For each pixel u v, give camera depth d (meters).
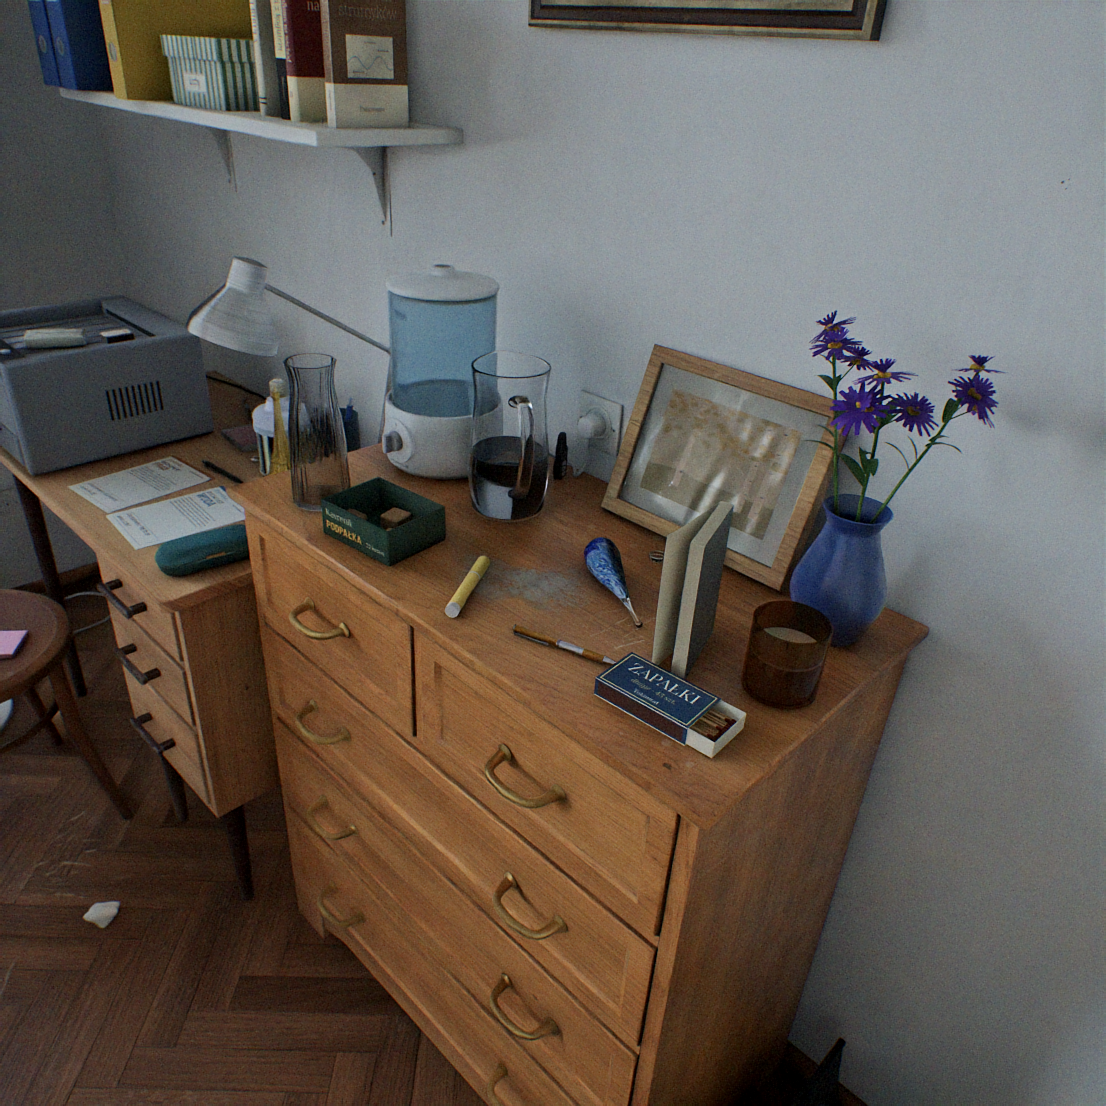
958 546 1.018
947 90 0.875
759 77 1.006
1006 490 0.960
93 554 2.726
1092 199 0.819
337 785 1.362
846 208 0.984
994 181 0.872
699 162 1.095
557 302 1.341
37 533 1.995
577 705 0.890
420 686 1.085
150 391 1.723
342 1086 1.444
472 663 0.954
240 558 1.417
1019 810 1.071
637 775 0.814
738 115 1.039
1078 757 0.999
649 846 0.851
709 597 0.947
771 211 1.048
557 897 1.014
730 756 0.837
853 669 0.970
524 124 1.274
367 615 1.121
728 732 0.840
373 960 1.501
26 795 1.947
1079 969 1.083
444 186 1.436
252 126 1.306
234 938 1.668
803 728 0.879
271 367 2.049
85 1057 1.462
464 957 1.247
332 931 1.639
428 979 1.368
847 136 0.958
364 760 1.272
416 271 1.293
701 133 1.080
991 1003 1.192
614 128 1.167
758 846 0.948
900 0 0.879
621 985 0.977
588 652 0.955
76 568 2.700
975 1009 1.214
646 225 1.181
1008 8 0.818
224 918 1.705
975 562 1.010
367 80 1.248
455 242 1.461
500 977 1.177
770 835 0.964
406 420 1.286
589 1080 1.102
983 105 0.857
